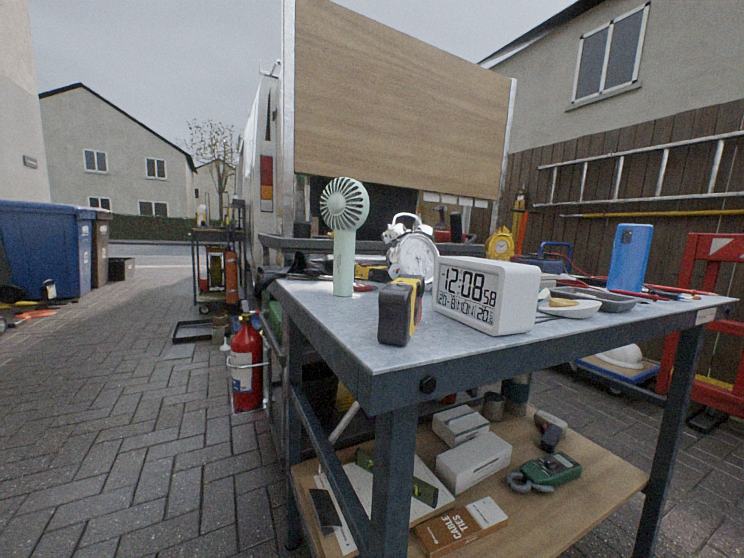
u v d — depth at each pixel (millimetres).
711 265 1577
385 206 1044
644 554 839
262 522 932
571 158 2571
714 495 1126
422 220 3411
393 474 320
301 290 550
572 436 997
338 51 840
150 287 4131
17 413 1380
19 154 3637
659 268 2080
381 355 277
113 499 982
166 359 1995
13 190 3505
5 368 1774
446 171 1084
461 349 303
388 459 316
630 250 709
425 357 278
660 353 2088
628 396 1830
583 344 408
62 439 1234
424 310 452
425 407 1301
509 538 645
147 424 1352
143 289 3991
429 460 857
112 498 985
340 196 478
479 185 1170
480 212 3474
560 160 2653
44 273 3163
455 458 788
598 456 909
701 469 1253
